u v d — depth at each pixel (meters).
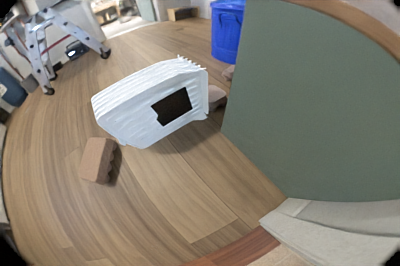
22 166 0.343
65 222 0.251
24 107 0.653
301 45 0.092
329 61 0.080
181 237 0.288
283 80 0.144
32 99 0.697
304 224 0.165
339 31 0.050
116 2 1.860
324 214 0.162
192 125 0.485
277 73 0.144
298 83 0.129
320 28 0.062
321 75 0.098
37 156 0.396
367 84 0.059
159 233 0.292
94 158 0.347
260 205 0.338
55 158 0.402
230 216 0.325
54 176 0.356
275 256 0.227
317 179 0.187
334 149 0.131
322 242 0.088
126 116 0.274
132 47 0.905
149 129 0.373
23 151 0.399
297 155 0.207
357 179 0.105
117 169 0.399
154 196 0.357
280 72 0.139
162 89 0.279
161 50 0.815
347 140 0.107
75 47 0.884
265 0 0.074
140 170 0.400
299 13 0.064
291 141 0.202
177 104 0.359
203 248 0.266
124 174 0.391
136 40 1.006
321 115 0.127
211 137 0.460
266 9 0.084
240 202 0.347
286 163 0.251
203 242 0.279
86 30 0.905
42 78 0.512
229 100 0.286
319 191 0.194
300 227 0.165
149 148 0.441
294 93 0.143
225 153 0.430
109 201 0.336
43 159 0.392
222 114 0.509
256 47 0.138
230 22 0.442
